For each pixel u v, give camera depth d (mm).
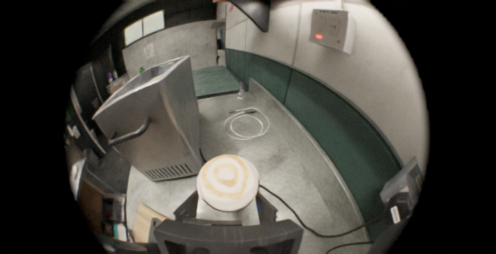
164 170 215
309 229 180
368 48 64
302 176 290
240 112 483
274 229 56
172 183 253
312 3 95
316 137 266
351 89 138
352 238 104
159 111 125
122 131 110
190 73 309
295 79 286
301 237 50
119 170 963
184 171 243
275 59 341
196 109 379
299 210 222
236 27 571
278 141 379
